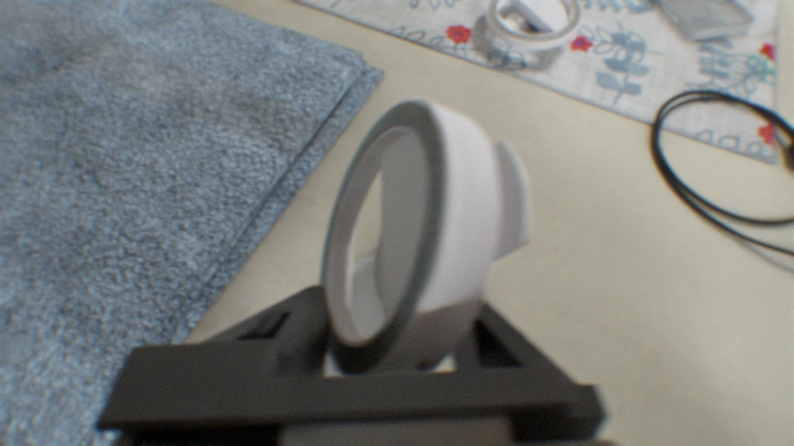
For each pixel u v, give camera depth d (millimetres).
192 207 290
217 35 374
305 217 315
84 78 349
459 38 413
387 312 121
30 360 240
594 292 293
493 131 360
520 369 83
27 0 391
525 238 110
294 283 290
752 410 259
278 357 91
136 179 301
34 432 223
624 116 372
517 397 79
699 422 255
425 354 107
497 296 290
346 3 434
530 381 81
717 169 347
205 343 92
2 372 237
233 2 432
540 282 295
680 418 256
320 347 129
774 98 385
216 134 321
